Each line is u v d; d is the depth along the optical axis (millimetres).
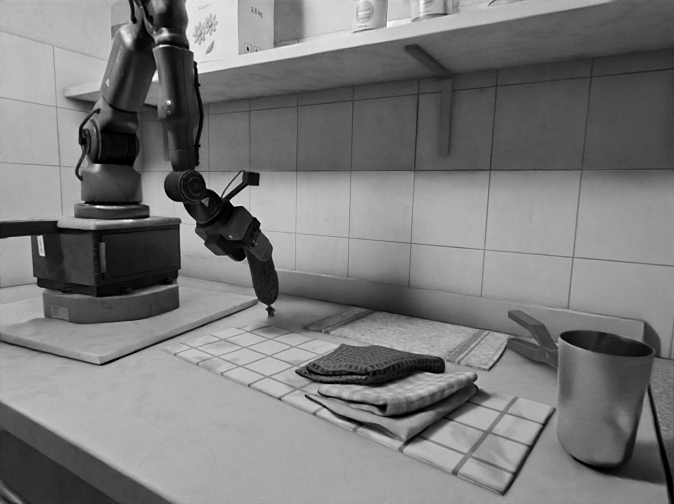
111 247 753
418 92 871
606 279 734
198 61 951
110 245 751
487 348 713
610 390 383
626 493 373
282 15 1031
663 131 675
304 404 507
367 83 910
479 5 796
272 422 473
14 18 1037
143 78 726
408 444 431
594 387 389
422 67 787
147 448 419
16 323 739
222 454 413
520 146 783
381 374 524
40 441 464
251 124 1104
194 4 941
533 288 795
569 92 735
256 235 763
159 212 1327
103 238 737
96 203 790
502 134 797
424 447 427
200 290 1021
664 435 469
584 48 666
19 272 1088
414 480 383
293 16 1016
